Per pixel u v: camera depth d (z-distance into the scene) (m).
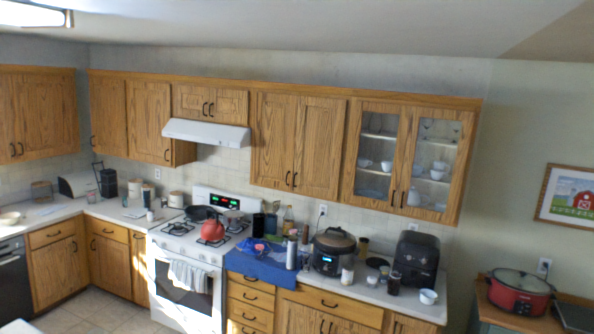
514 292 2.042
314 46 2.267
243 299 2.580
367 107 2.223
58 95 3.070
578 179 2.095
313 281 2.283
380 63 2.446
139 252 2.959
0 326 2.648
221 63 2.974
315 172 2.462
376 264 2.517
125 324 3.002
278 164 2.571
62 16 1.372
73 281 3.181
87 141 3.751
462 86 2.265
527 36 1.275
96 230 3.139
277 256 2.551
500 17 1.000
